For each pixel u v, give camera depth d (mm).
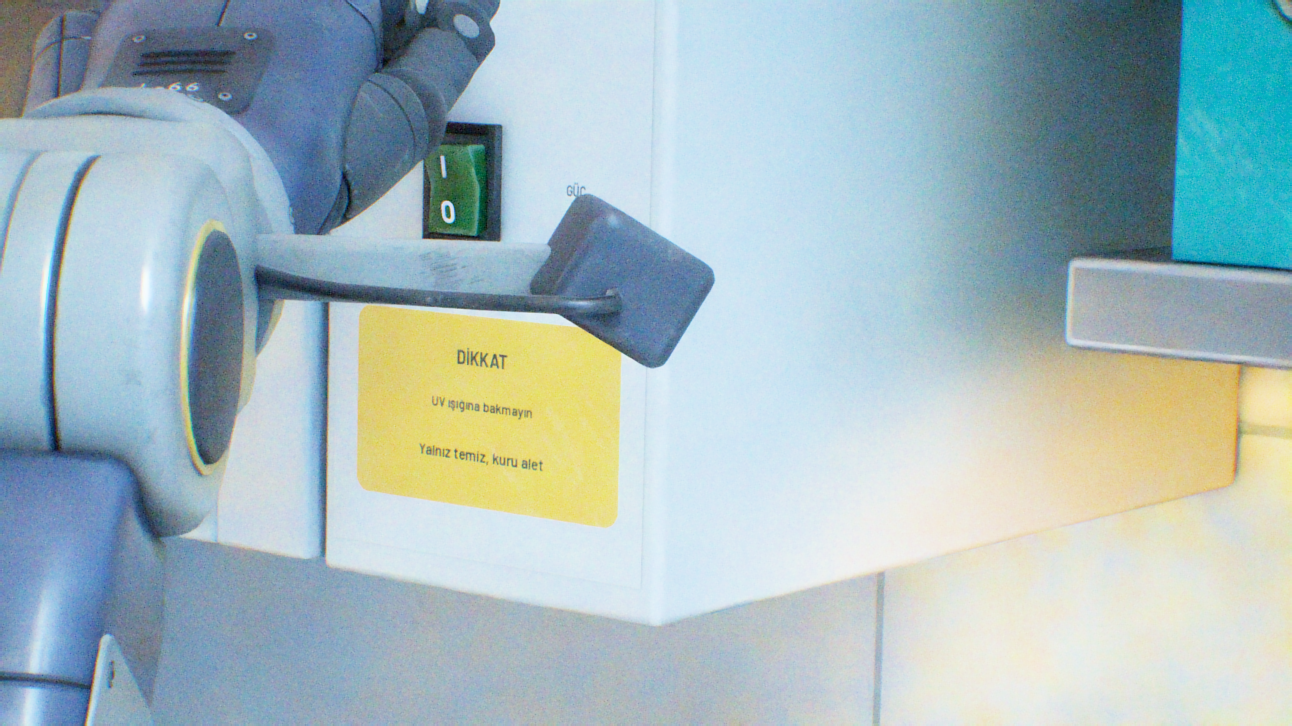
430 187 786
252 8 662
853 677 1111
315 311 821
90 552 472
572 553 771
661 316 549
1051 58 886
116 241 489
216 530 849
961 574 1079
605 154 754
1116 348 694
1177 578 1026
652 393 752
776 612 1130
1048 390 903
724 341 769
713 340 765
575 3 756
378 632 1255
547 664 1200
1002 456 885
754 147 772
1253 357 673
